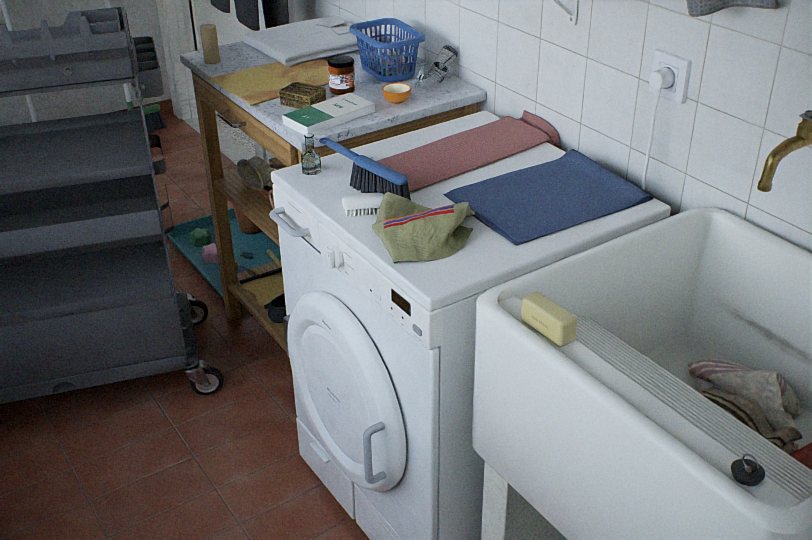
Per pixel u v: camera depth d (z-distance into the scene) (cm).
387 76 233.8
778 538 111.2
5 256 226.8
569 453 141.1
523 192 187.4
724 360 173.3
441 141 207.2
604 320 172.0
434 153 202.4
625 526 134.7
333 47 248.6
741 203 174.1
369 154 204.6
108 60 209.7
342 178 195.0
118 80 215.0
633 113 190.3
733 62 165.9
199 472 241.9
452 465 180.4
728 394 166.2
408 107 221.5
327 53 249.0
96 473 242.2
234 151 406.1
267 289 287.2
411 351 168.8
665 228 170.6
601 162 202.9
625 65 188.1
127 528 226.4
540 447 147.6
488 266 165.2
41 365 246.0
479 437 163.5
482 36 224.7
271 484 237.9
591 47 194.6
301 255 199.0
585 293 165.0
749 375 164.3
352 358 181.0
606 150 200.4
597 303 168.4
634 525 132.8
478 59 228.9
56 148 240.5
